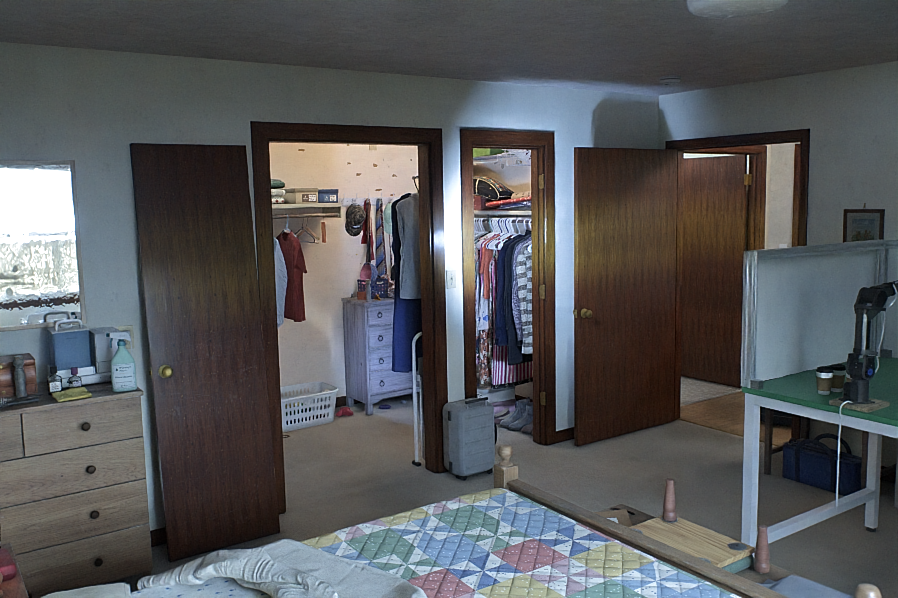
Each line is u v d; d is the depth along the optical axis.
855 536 3.952
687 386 7.092
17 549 3.201
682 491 4.601
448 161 4.842
